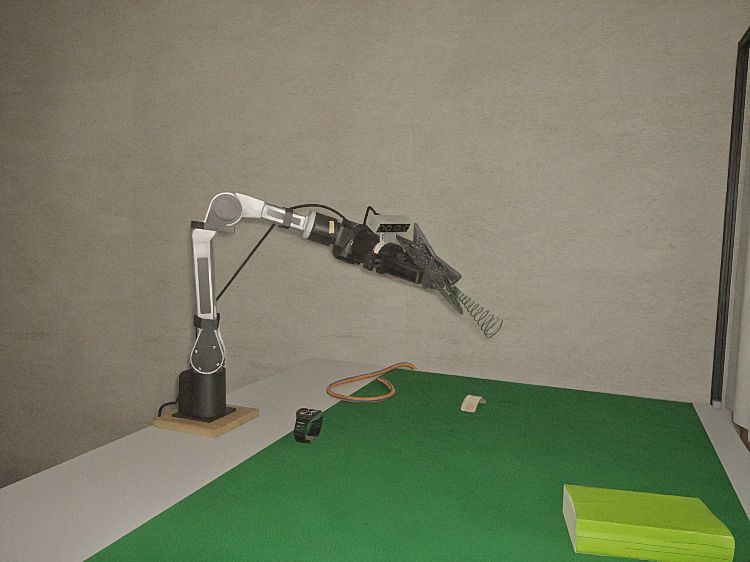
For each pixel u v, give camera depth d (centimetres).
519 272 169.4
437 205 175.5
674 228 156.2
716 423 128.4
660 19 153.7
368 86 179.5
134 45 204.7
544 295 167.7
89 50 210.8
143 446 106.0
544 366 169.1
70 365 223.6
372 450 107.0
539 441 114.0
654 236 157.8
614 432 120.4
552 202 165.3
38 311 226.7
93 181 214.3
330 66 182.9
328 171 185.5
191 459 100.8
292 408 130.3
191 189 201.6
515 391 148.9
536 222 167.0
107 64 208.8
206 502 85.3
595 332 164.1
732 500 90.9
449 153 173.3
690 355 157.1
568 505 81.1
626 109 157.7
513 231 169.2
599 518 75.0
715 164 152.1
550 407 136.2
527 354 170.4
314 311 190.4
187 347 206.6
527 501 88.6
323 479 94.2
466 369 176.2
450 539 77.1
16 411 233.9
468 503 87.4
